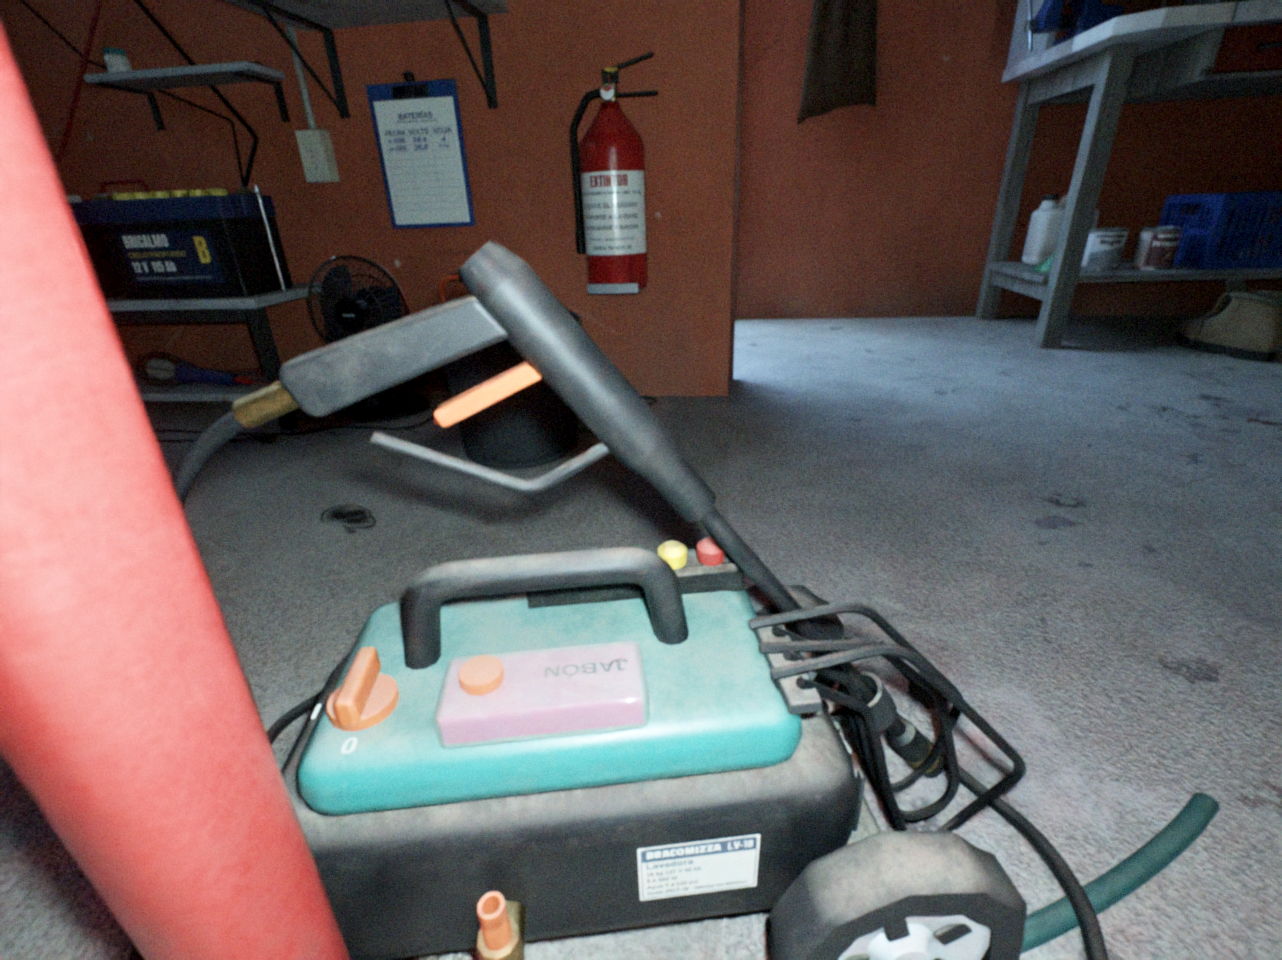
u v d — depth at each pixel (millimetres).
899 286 2524
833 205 2434
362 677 353
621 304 1578
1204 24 1477
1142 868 455
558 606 450
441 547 960
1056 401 1498
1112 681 649
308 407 343
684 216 1468
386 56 1415
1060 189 2302
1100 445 1236
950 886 326
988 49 2157
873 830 403
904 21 2158
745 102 2329
